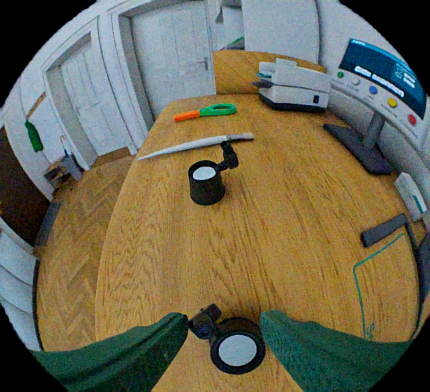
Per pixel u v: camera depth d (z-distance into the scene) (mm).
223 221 143
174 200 164
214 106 324
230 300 101
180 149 214
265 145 217
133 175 200
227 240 132
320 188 159
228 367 52
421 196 87
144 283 111
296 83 252
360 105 225
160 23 726
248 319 90
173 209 156
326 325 75
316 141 225
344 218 131
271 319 55
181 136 254
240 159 198
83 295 811
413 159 104
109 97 1184
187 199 163
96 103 1405
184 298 104
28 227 1007
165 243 134
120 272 117
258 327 85
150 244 134
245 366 52
